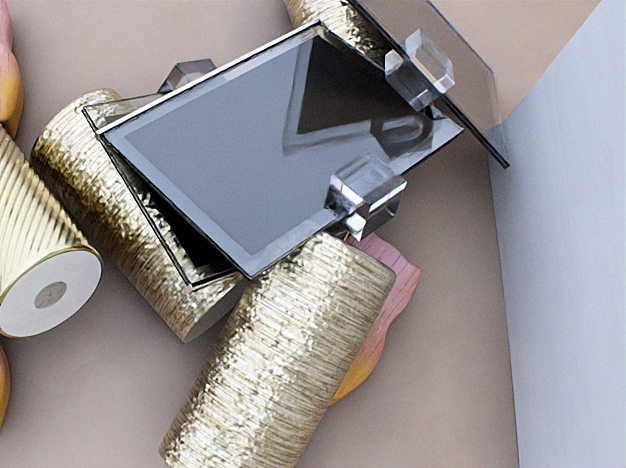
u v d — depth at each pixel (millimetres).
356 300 466
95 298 572
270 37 645
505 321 584
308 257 467
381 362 569
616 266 441
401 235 600
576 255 486
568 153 498
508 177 585
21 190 494
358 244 558
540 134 536
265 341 466
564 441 490
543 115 531
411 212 606
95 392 552
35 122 611
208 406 473
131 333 566
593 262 466
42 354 558
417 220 604
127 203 524
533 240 544
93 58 631
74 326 565
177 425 485
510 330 576
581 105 481
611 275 446
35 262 464
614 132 444
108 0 648
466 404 563
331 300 463
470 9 666
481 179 618
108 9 645
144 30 641
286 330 464
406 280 552
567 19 670
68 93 620
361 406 559
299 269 468
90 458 538
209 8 651
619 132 439
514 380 566
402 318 580
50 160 542
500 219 598
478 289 590
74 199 541
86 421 546
